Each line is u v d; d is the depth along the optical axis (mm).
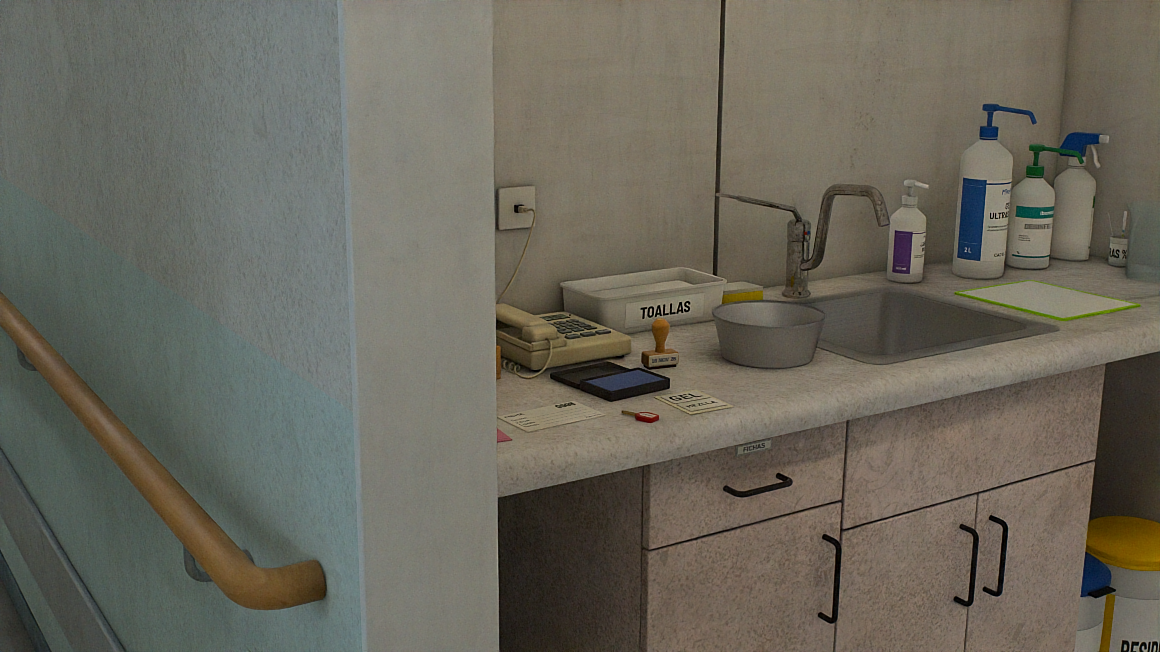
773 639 1968
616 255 2336
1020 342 2150
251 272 1352
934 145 2705
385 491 1162
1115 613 2665
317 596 1278
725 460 1841
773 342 1970
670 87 2322
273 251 1287
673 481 1798
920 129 2674
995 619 2251
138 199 1707
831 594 2016
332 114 1115
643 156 2322
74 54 1917
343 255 1134
